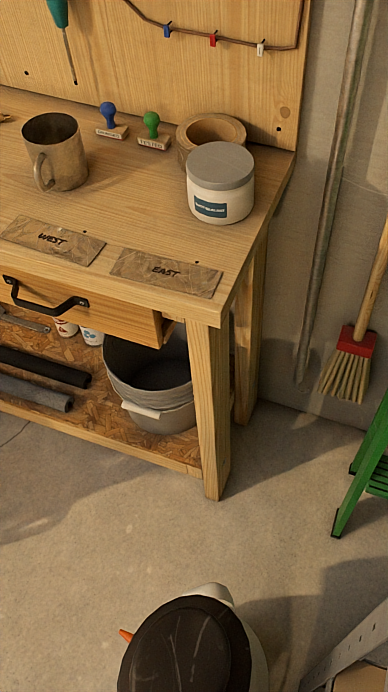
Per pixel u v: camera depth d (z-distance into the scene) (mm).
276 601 1288
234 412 1517
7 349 1409
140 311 817
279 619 1265
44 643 1221
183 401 1195
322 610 1280
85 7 828
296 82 811
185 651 696
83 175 835
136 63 873
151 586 1298
